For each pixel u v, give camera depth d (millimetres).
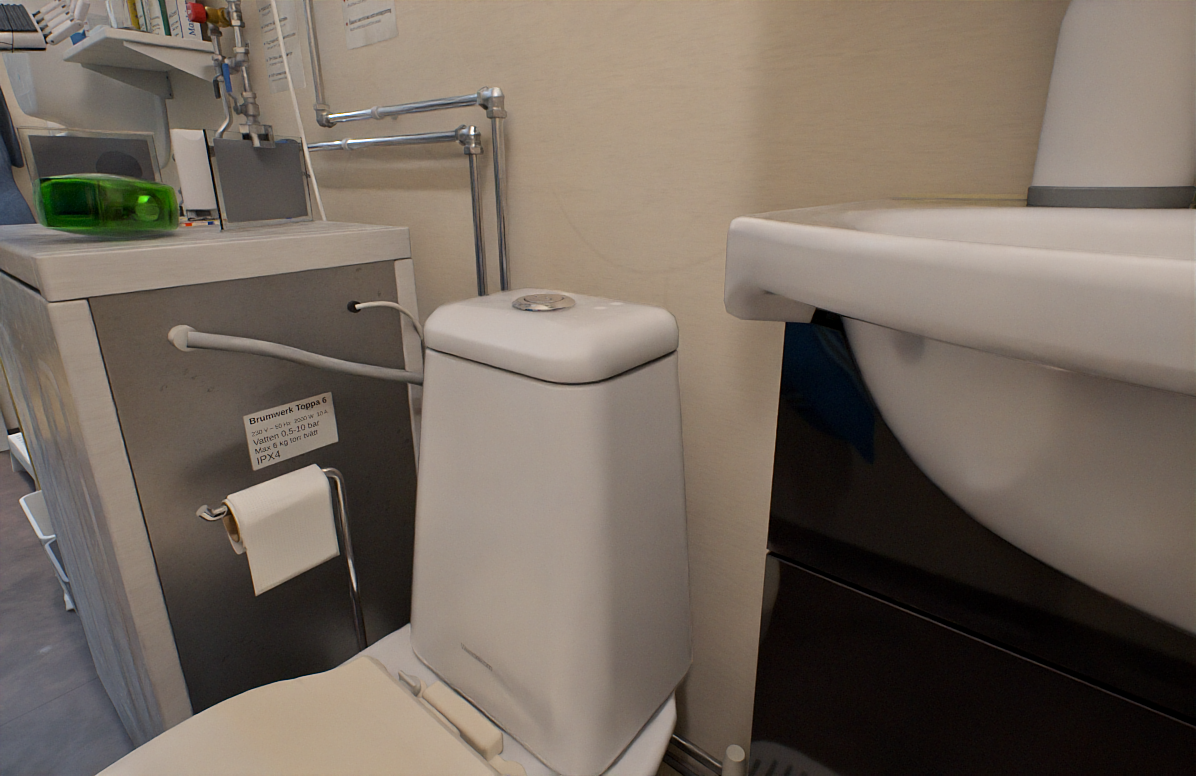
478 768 513
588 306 582
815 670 367
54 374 640
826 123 537
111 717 1100
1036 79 438
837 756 371
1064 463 189
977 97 463
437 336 573
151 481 655
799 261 237
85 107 1492
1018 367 188
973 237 354
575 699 527
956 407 215
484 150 828
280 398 747
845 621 346
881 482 315
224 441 705
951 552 300
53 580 1479
